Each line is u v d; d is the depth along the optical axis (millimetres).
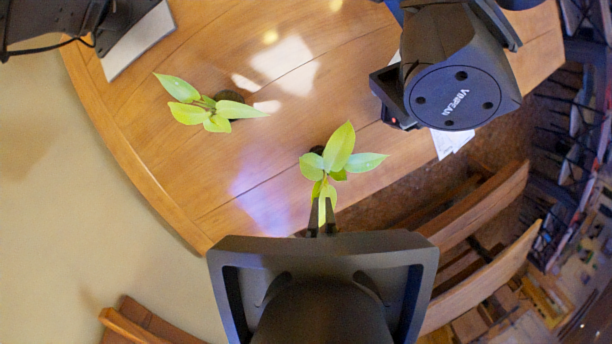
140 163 342
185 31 255
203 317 384
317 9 267
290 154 369
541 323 1743
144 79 276
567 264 2106
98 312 169
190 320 345
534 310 2125
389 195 1359
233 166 367
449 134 379
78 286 160
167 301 325
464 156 1296
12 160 99
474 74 67
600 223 1683
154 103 298
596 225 1762
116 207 325
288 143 360
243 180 382
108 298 204
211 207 401
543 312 2426
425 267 67
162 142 331
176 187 374
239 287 87
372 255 69
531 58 305
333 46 296
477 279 779
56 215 174
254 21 266
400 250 68
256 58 293
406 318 74
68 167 230
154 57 264
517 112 1177
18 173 110
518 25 267
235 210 409
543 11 232
